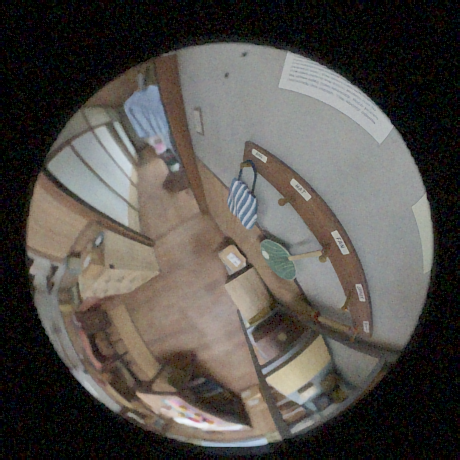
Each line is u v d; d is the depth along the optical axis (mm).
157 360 779
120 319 910
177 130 387
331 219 142
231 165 357
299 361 239
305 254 226
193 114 271
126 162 1334
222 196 651
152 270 1026
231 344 973
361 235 100
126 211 1130
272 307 1080
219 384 716
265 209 348
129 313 977
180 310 1082
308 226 206
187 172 746
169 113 254
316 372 191
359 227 100
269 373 238
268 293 824
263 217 387
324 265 218
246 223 411
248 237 646
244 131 191
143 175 1821
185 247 1324
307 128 82
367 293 93
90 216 367
